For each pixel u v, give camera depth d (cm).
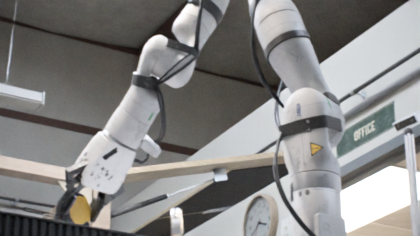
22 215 131.6
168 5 705.2
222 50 760.3
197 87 783.9
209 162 332.1
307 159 170.5
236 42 748.9
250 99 806.6
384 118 435.1
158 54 184.7
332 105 176.3
